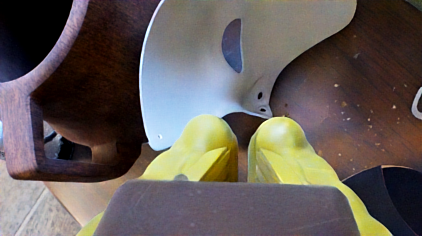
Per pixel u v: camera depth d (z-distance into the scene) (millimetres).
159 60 268
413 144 346
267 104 363
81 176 245
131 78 262
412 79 352
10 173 207
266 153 148
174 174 134
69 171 232
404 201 329
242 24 313
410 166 345
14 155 205
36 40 297
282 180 133
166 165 138
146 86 257
